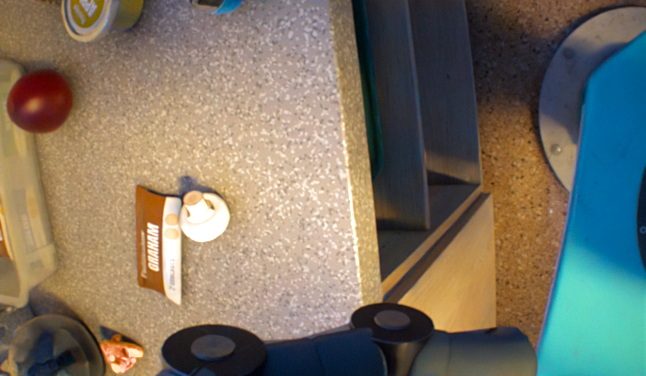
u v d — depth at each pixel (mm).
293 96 392
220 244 452
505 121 1192
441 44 1060
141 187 474
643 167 294
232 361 67
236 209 436
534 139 1169
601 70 296
